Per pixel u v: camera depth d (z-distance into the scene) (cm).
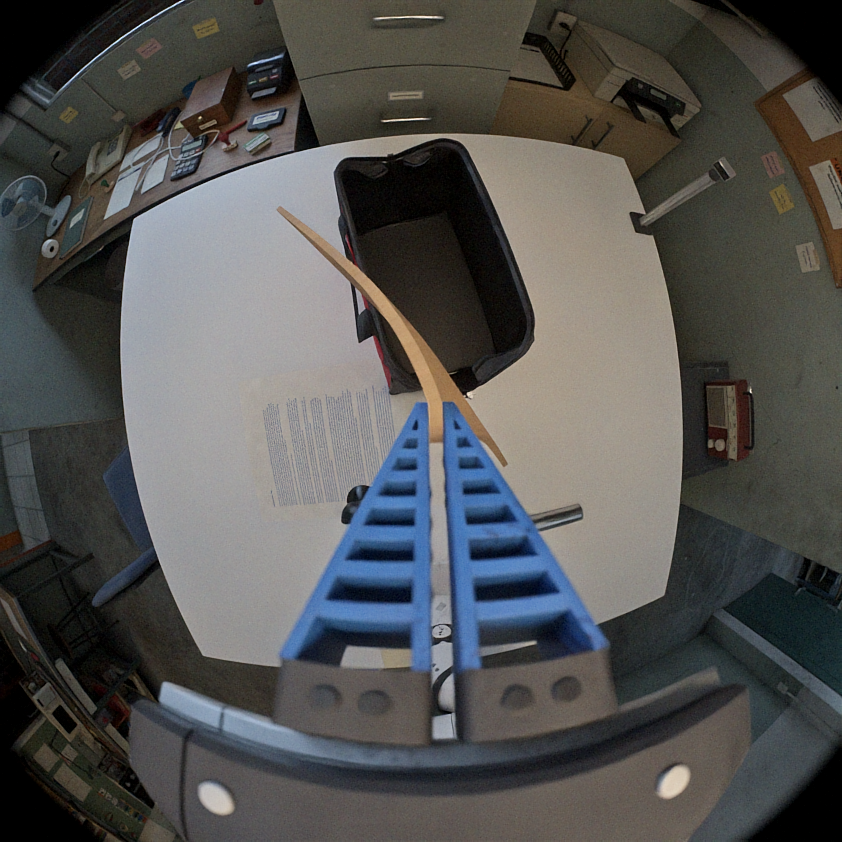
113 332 122.7
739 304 68.6
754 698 79.2
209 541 61.1
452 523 6.4
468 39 30.1
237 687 155.5
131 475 94.5
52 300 72.0
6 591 51.2
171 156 56.6
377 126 58.3
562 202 58.2
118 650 149.3
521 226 58.5
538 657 162.5
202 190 53.0
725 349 80.1
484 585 5.6
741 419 65.0
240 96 56.1
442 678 41.2
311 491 61.3
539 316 60.5
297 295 57.6
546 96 59.0
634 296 61.1
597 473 64.2
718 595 172.0
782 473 57.4
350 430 60.6
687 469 80.5
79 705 60.3
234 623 63.4
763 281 55.0
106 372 119.1
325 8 18.6
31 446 128.9
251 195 54.4
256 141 57.7
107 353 119.1
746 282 62.6
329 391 59.7
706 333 88.4
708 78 28.6
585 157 57.1
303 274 57.2
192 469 59.5
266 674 154.8
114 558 142.3
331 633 5.2
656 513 66.4
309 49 28.7
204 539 61.0
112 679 126.4
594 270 60.1
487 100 49.7
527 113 68.7
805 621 93.4
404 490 7.7
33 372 66.0
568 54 52.4
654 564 68.0
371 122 56.4
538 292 60.0
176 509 60.0
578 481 64.1
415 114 55.0
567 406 62.4
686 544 162.0
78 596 142.9
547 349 61.2
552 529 64.8
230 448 59.6
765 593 158.2
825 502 37.9
